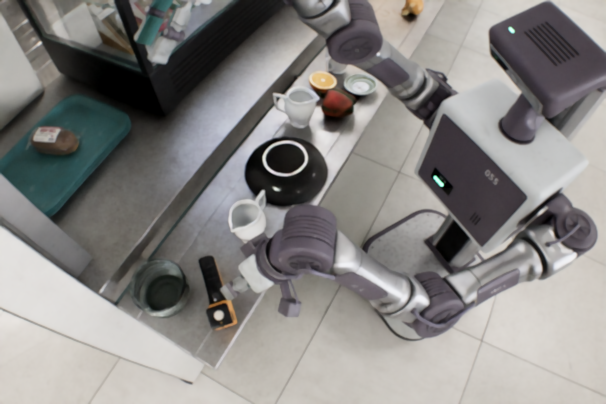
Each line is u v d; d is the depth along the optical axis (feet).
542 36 1.773
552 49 1.727
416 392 4.729
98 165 2.860
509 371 4.850
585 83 1.614
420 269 4.702
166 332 2.403
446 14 9.156
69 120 3.019
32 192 2.641
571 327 5.151
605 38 9.149
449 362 4.928
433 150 2.849
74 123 3.001
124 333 2.700
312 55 3.943
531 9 1.856
